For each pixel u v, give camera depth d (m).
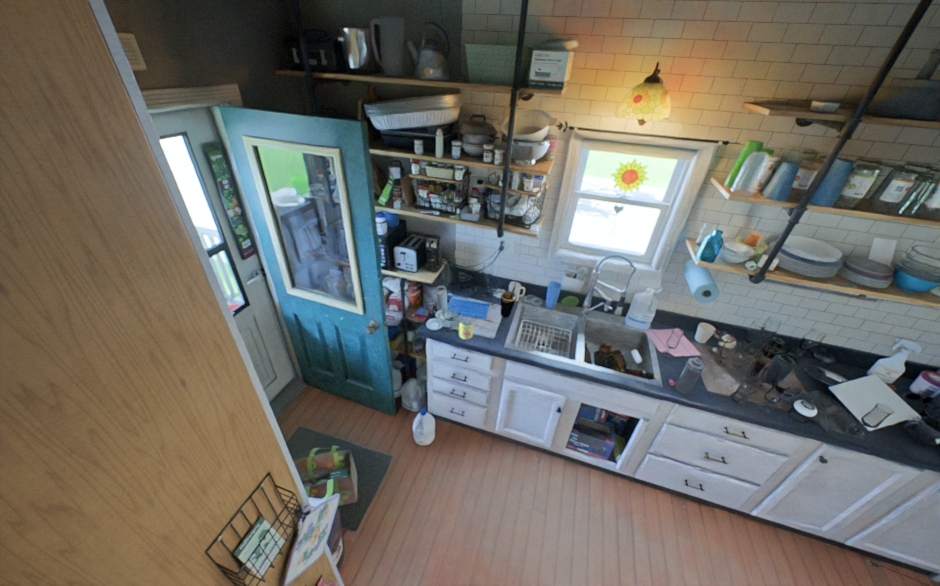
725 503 2.026
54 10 0.368
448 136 1.868
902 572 1.944
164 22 1.443
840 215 1.669
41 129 0.376
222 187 1.925
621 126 1.761
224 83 1.729
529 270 2.351
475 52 1.567
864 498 1.717
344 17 1.904
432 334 2.063
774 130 1.584
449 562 1.898
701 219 1.865
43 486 0.440
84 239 0.429
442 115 1.743
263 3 1.837
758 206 1.754
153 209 0.494
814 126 1.535
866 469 1.634
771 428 1.658
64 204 0.406
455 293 2.424
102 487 0.505
